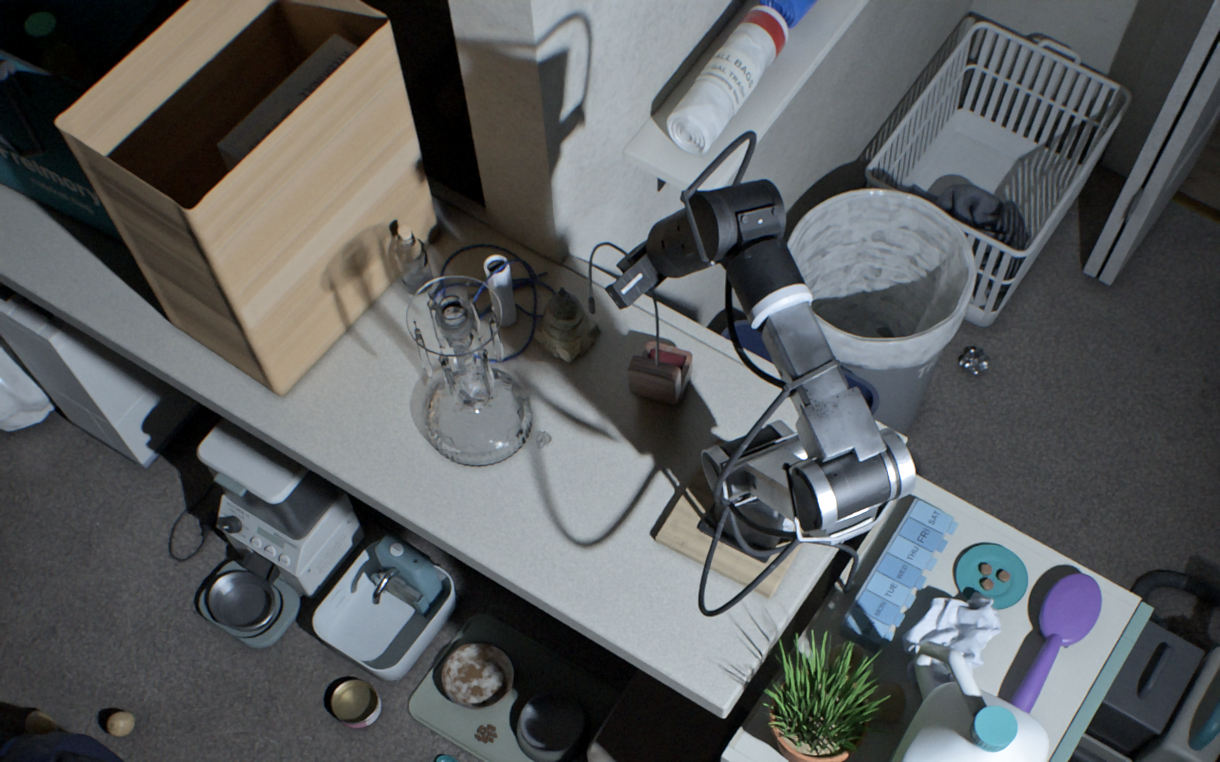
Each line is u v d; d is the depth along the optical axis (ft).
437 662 7.988
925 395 8.667
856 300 8.477
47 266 5.357
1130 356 8.777
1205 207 9.176
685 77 5.454
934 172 9.267
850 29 6.976
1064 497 8.417
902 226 7.771
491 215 5.368
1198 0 7.889
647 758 6.899
